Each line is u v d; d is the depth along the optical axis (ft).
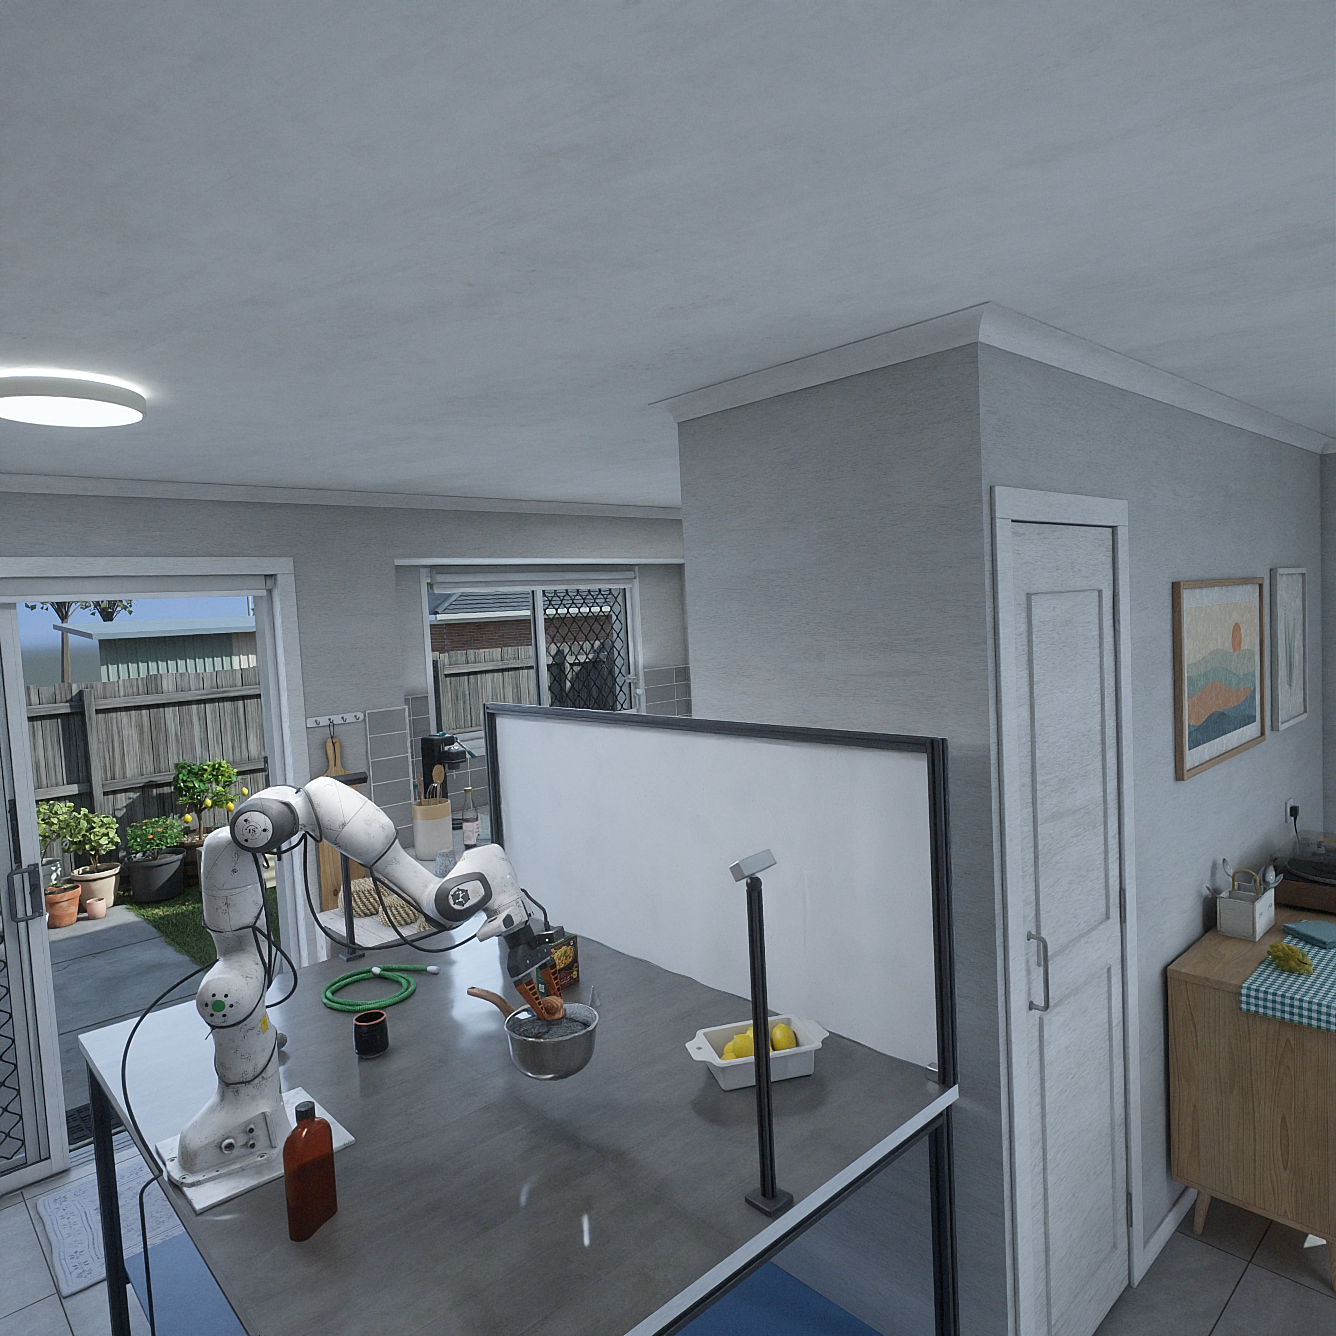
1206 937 9.043
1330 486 12.457
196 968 16.732
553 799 9.584
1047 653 6.758
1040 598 6.670
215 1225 5.128
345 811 5.684
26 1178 10.292
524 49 2.937
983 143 3.710
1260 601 10.379
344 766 12.494
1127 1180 7.920
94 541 10.442
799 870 7.134
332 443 9.092
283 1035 7.222
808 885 7.082
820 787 6.925
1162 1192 8.506
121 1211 9.730
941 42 3.017
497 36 2.864
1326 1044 7.530
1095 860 7.398
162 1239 9.238
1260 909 8.950
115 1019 14.682
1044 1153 6.769
